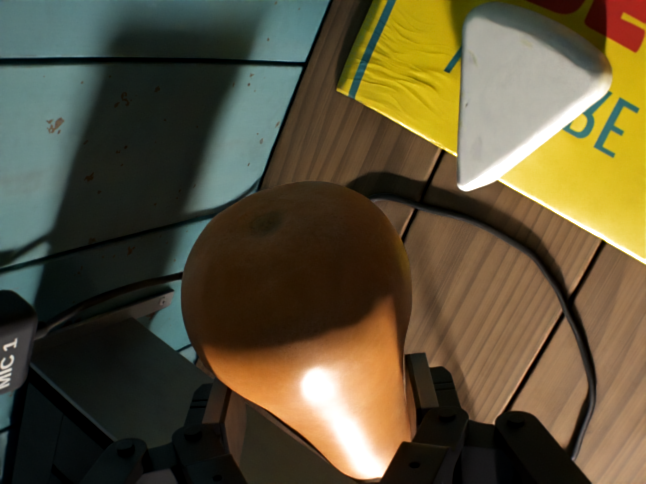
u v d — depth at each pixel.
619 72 0.495
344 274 0.195
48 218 0.452
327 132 0.618
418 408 0.208
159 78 0.473
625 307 0.527
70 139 0.433
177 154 0.536
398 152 0.592
